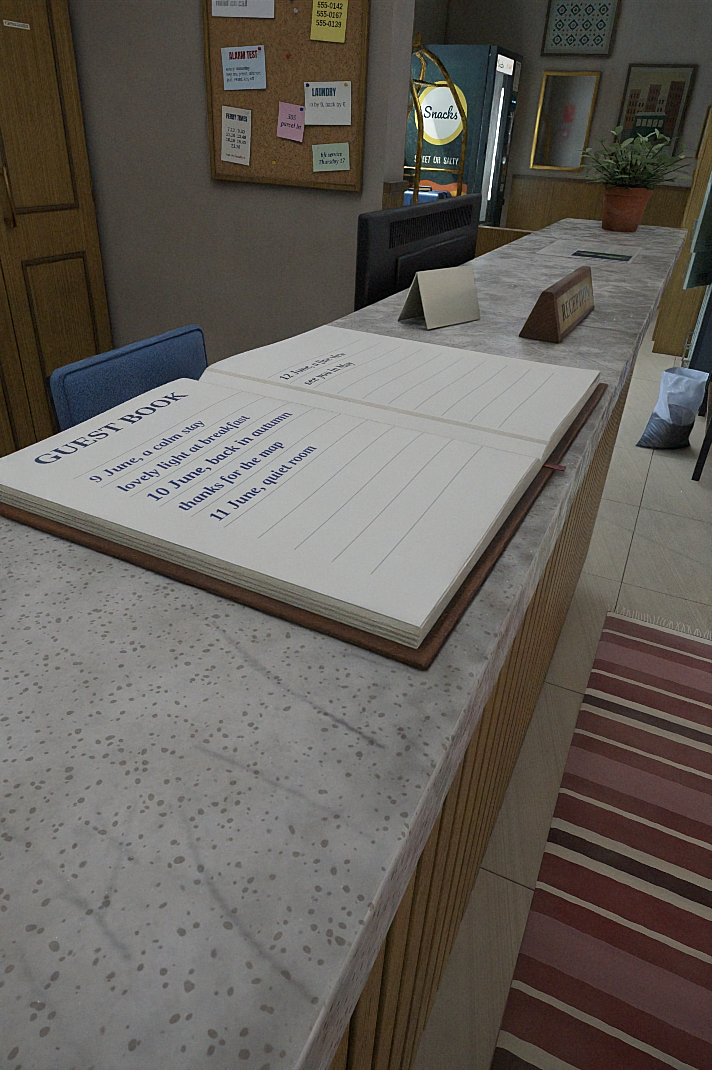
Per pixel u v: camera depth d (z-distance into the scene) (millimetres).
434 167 5606
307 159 2085
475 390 525
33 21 2093
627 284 1042
